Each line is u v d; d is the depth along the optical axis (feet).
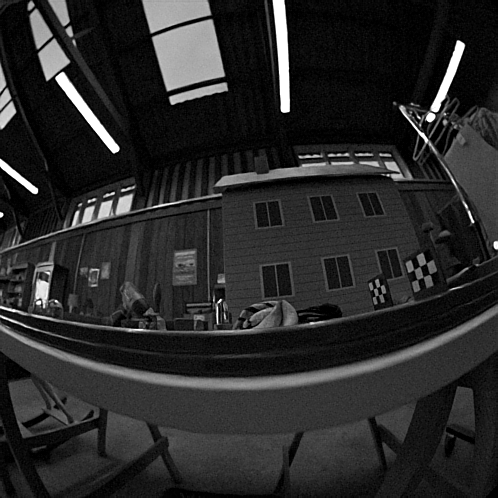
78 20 4.645
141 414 0.244
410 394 0.188
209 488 1.516
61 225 12.346
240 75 8.730
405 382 0.199
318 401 0.221
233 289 1.796
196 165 11.792
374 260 1.659
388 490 0.237
